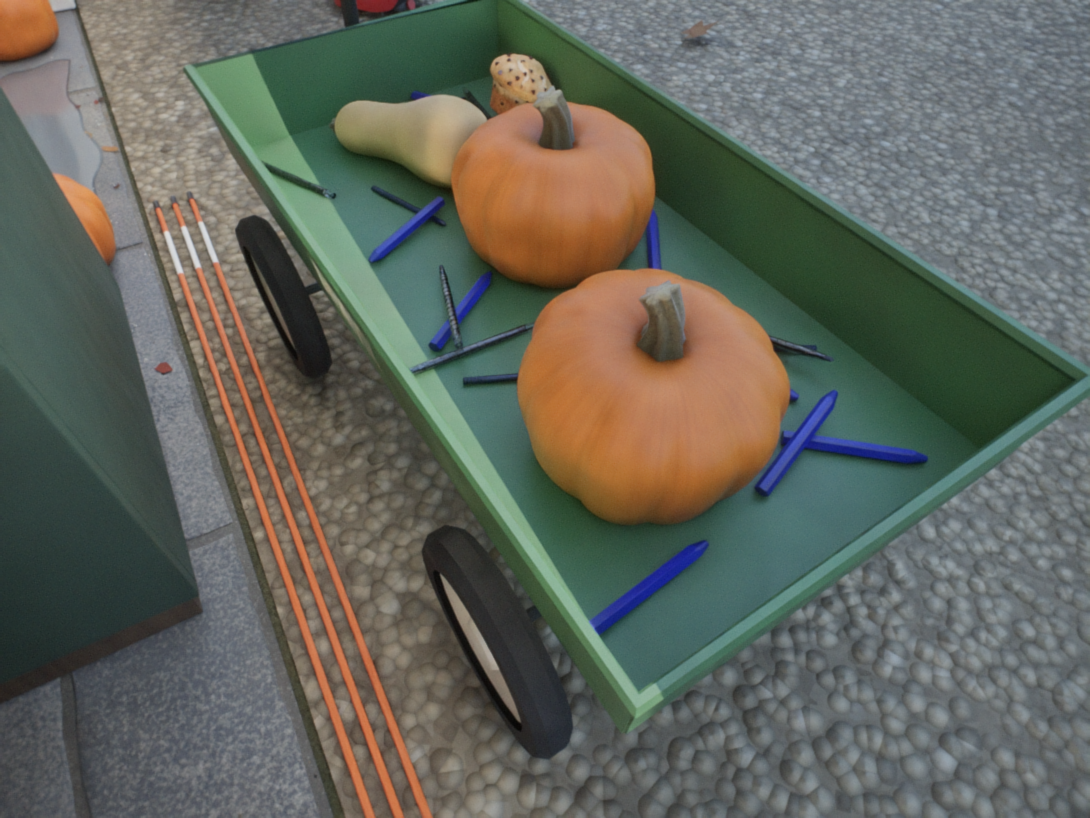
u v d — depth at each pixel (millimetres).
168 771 679
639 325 533
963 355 607
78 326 717
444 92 1029
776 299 747
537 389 526
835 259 681
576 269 708
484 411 650
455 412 650
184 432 939
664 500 509
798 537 568
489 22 1013
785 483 600
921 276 609
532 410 524
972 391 611
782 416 541
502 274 743
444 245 804
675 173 823
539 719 552
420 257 791
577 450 502
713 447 486
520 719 585
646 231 821
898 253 621
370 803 657
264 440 921
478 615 555
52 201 844
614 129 708
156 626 754
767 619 410
